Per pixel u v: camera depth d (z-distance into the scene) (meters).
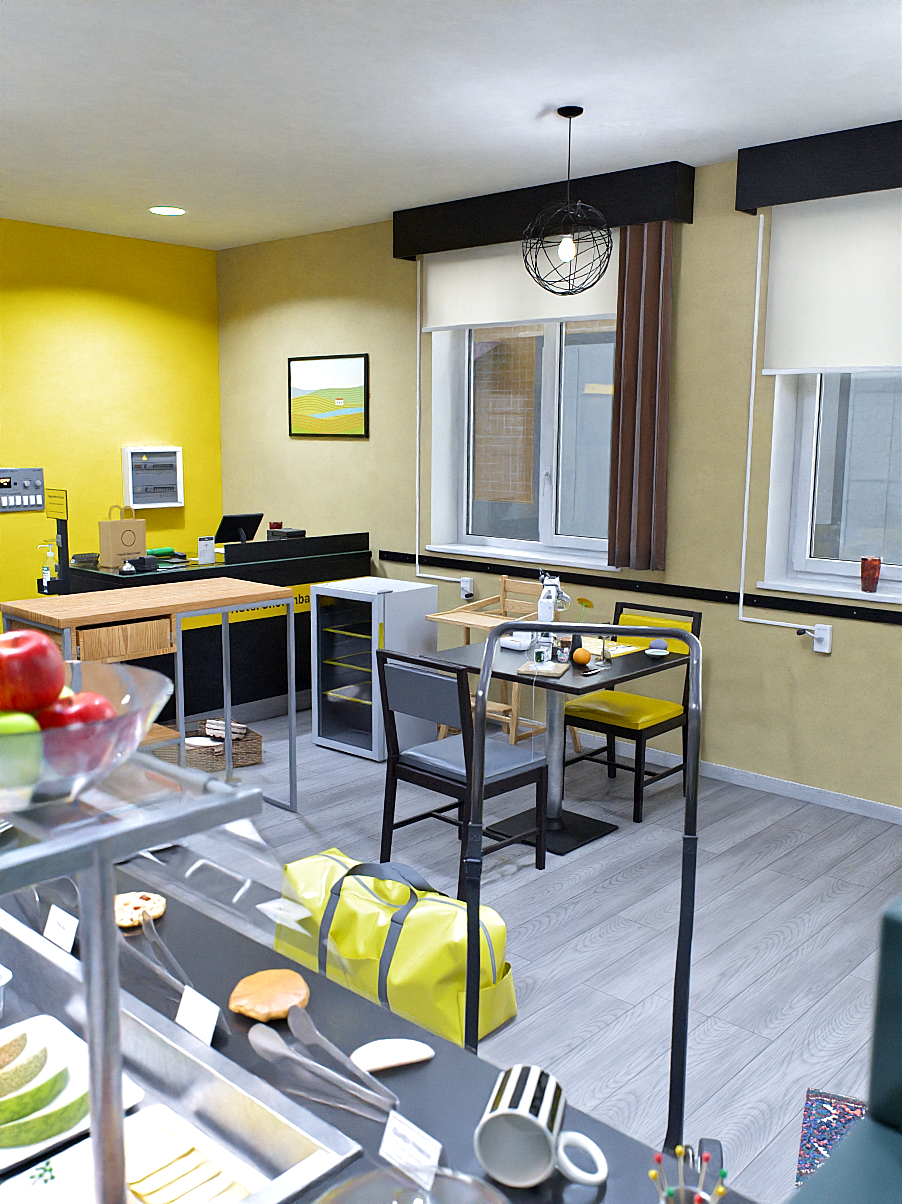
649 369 5.084
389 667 3.921
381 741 5.389
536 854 4.107
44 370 6.594
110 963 0.897
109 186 5.438
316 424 6.873
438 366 6.201
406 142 4.548
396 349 6.338
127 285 6.936
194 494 7.491
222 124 4.301
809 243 4.586
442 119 4.204
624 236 5.120
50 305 6.575
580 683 3.915
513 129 4.336
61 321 6.638
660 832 4.506
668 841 4.408
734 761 5.138
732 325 4.894
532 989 3.235
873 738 4.669
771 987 3.260
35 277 6.486
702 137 4.429
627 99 3.928
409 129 4.349
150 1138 1.287
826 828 4.568
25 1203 1.185
